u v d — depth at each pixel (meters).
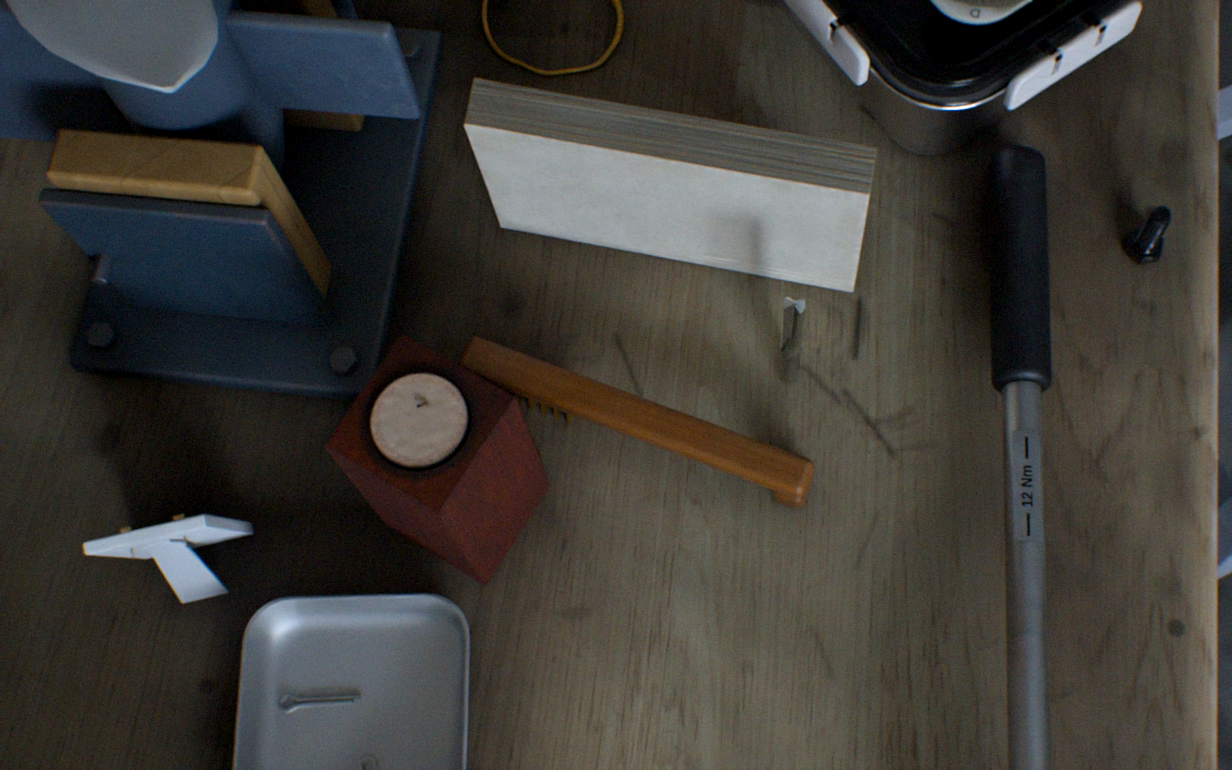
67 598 0.709
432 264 0.754
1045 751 0.616
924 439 0.706
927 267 0.735
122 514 0.721
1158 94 0.758
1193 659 0.663
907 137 0.741
